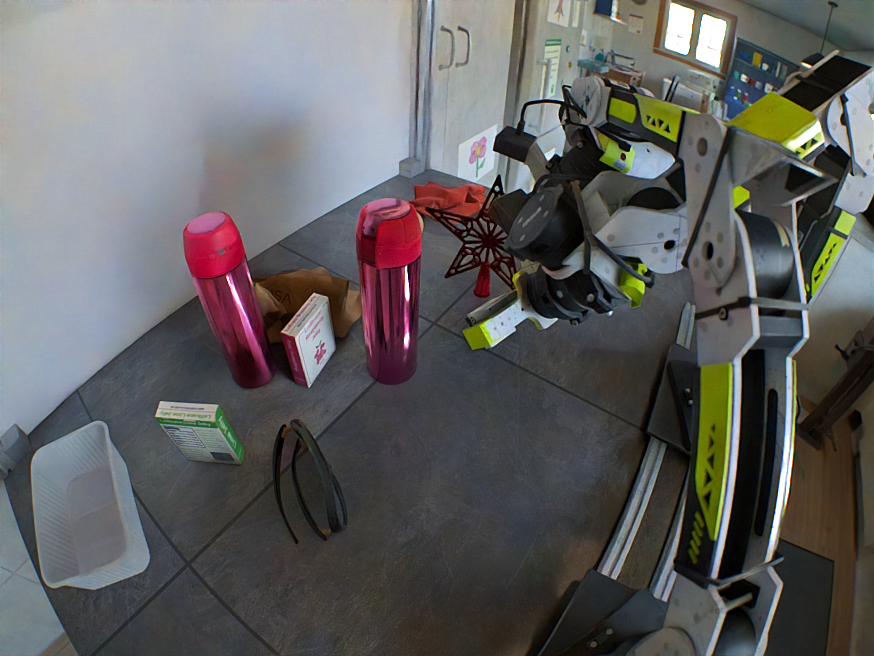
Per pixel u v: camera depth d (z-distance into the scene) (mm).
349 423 479
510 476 434
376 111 800
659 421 452
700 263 205
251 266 692
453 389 521
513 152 460
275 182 676
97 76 322
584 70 4127
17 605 460
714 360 196
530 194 378
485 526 391
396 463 443
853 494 994
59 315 412
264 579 333
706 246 202
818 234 241
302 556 357
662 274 724
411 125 908
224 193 595
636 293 323
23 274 341
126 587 291
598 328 608
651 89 4761
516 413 496
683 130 213
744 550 178
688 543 185
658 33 4126
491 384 528
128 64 350
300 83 608
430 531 386
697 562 170
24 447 366
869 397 1092
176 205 527
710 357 200
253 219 673
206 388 500
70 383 457
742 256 171
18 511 309
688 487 199
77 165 359
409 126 913
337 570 350
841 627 608
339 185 820
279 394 503
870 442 983
